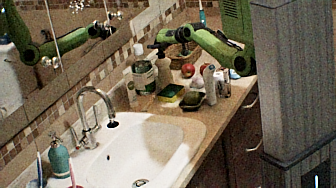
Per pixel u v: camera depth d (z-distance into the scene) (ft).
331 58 5.020
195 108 6.879
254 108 7.900
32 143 5.866
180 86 7.350
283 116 4.832
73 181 5.189
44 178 5.404
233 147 7.185
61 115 6.335
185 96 6.977
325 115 5.222
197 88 7.459
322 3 4.719
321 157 5.309
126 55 7.580
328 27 4.863
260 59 4.755
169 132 6.630
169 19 8.699
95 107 6.355
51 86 6.119
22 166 5.726
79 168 5.960
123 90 7.456
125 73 7.031
